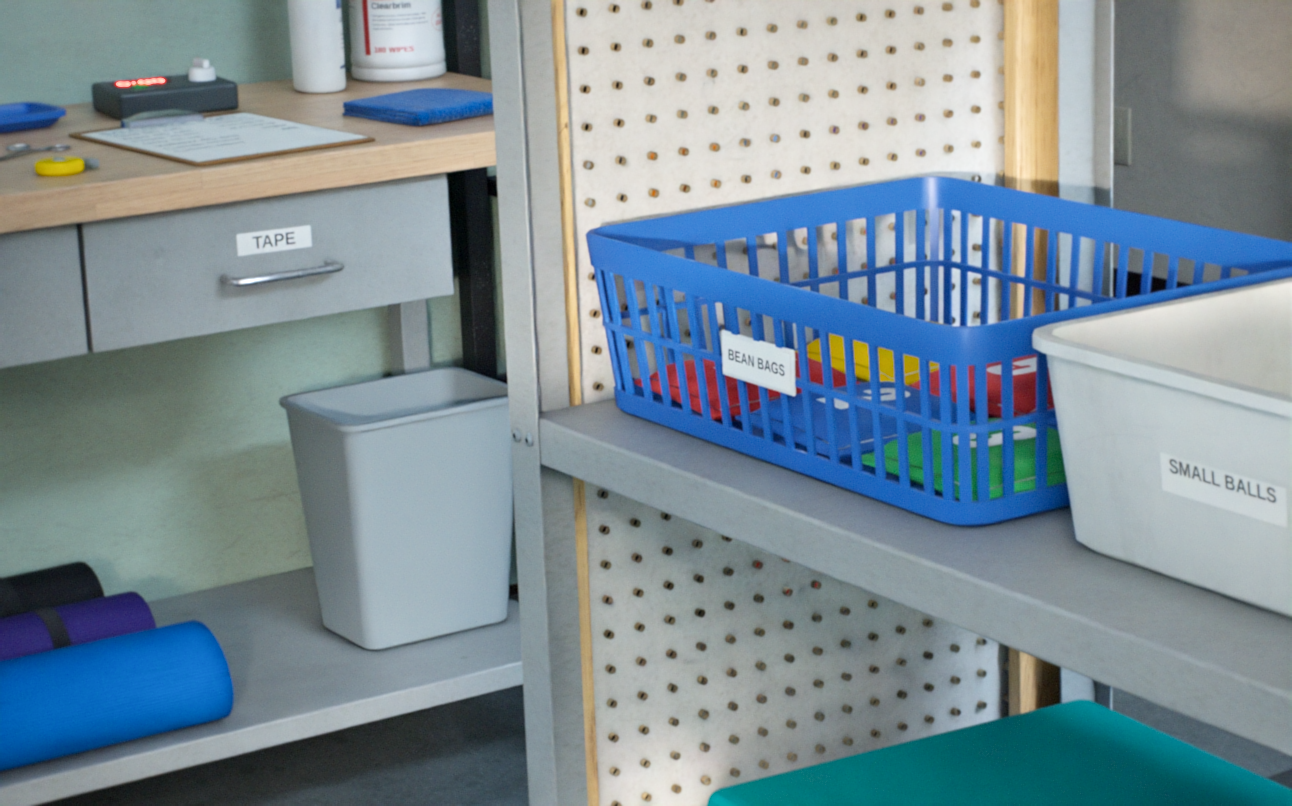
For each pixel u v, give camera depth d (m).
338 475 3.621
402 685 3.555
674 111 2.033
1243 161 5.645
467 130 3.421
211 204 3.237
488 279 4.070
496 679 3.608
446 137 3.379
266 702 3.515
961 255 2.077
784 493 1.754
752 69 2.061
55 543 3.865
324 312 3.363
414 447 3.624
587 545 2.040
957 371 1.635
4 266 3.146
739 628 2.150
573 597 2.012
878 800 2.000
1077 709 2.156
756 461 1.826
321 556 3.725
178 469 3.940
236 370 3.959
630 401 1.939
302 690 3.552
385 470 3.610
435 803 3.723
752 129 2.071
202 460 3.957
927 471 1.676
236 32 3.865
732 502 1.768
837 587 2.192
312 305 3.353
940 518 1.677
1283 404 1.443
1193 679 1.447
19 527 3.834
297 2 3.737
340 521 3.650
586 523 2.036
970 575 1.587
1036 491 1.683
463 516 3.691
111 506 3.898
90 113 3.660
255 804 3.743
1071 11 2.150
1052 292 1.999
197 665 3.409
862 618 2.211
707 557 2.122
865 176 2.133
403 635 3.689
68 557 3.879
